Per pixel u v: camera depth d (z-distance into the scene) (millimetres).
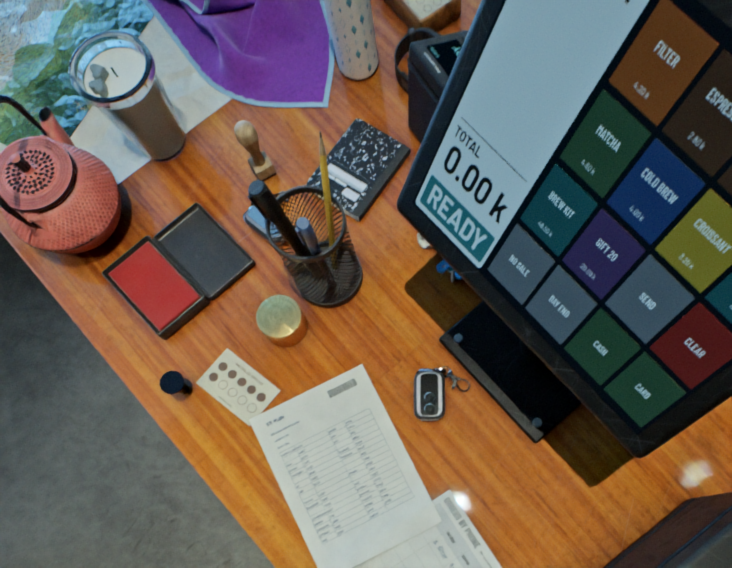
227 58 571
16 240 561
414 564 498
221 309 546
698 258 285
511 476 516
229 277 549
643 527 507
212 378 534
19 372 1534
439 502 507
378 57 592
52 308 1564
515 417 517
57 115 583
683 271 292
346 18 515
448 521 504
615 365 342
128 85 493
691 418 329
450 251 384
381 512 510
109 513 1467
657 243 295
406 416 527
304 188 460
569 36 277
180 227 558
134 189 569
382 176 559
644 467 516
